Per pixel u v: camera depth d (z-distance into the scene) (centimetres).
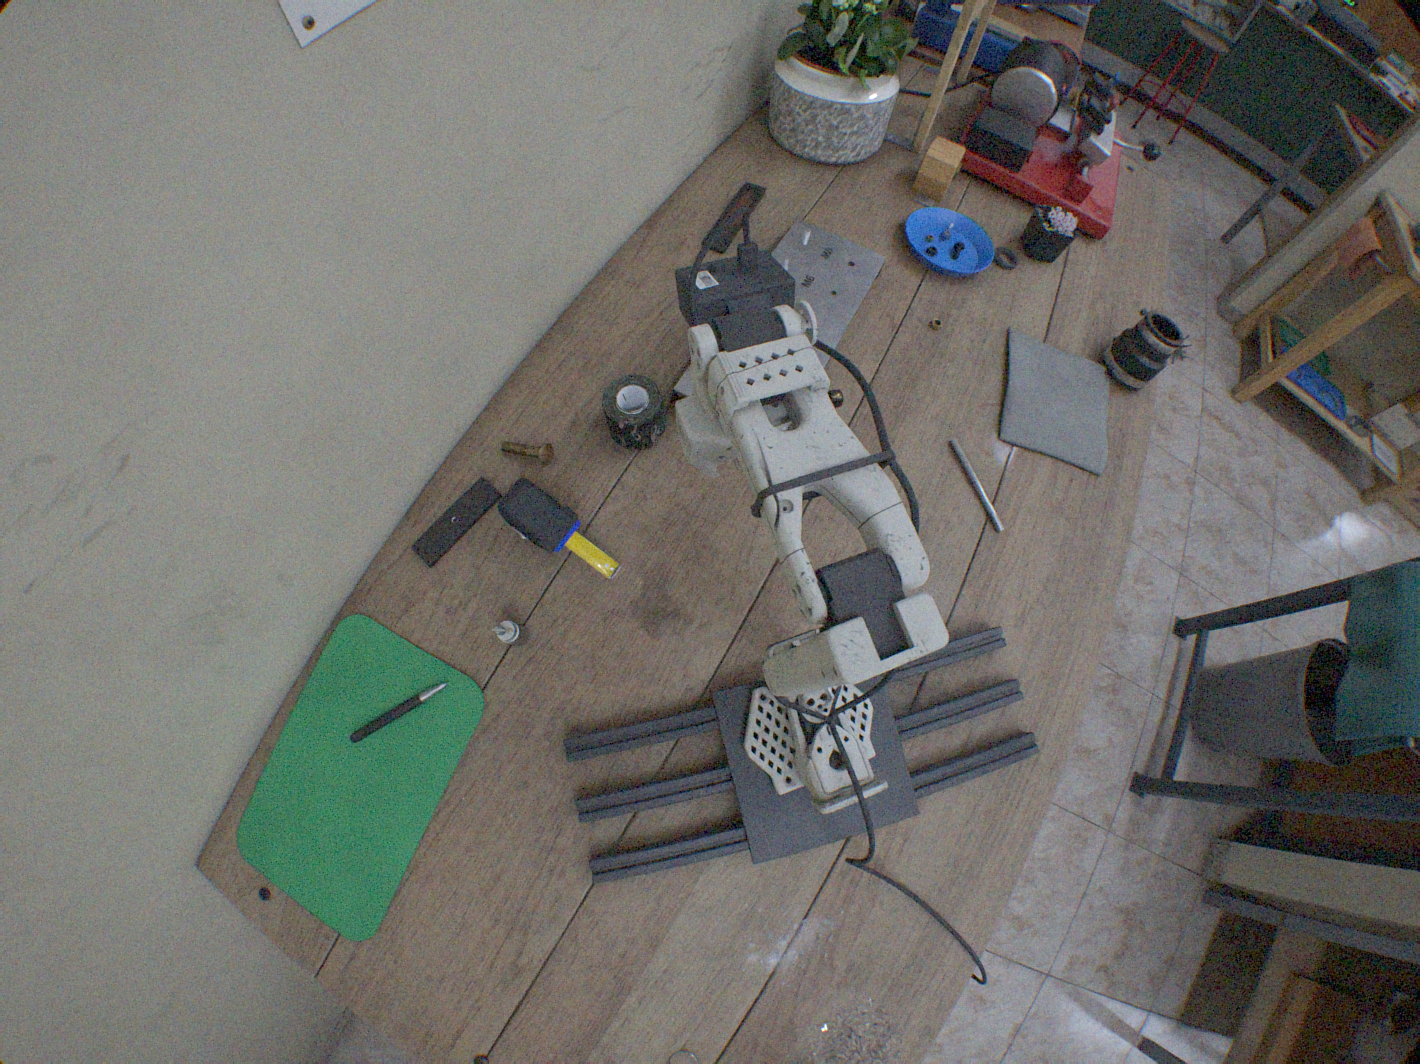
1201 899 113.7
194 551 30.0
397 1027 36.0
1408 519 154.5
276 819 40.9
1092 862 118.9
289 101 21.4
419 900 39.9
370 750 43.4
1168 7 182.2
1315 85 162.1
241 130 20.1
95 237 16.4
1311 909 86.0
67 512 20.6
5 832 19.8
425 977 37.7
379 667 45.8
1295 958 81.8
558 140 42.3
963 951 39.4
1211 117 216.2
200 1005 44.8
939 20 76.5
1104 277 64.0
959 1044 104.5
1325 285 139.9
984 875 41.5
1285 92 176.6
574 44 36.5
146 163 16.8
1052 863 119.2
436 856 41.2
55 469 19.2
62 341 17.1
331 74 22.4
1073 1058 101.2
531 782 43.6
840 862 42.1
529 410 54.6
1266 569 145.9
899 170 68.6
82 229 15.7
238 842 39.9
